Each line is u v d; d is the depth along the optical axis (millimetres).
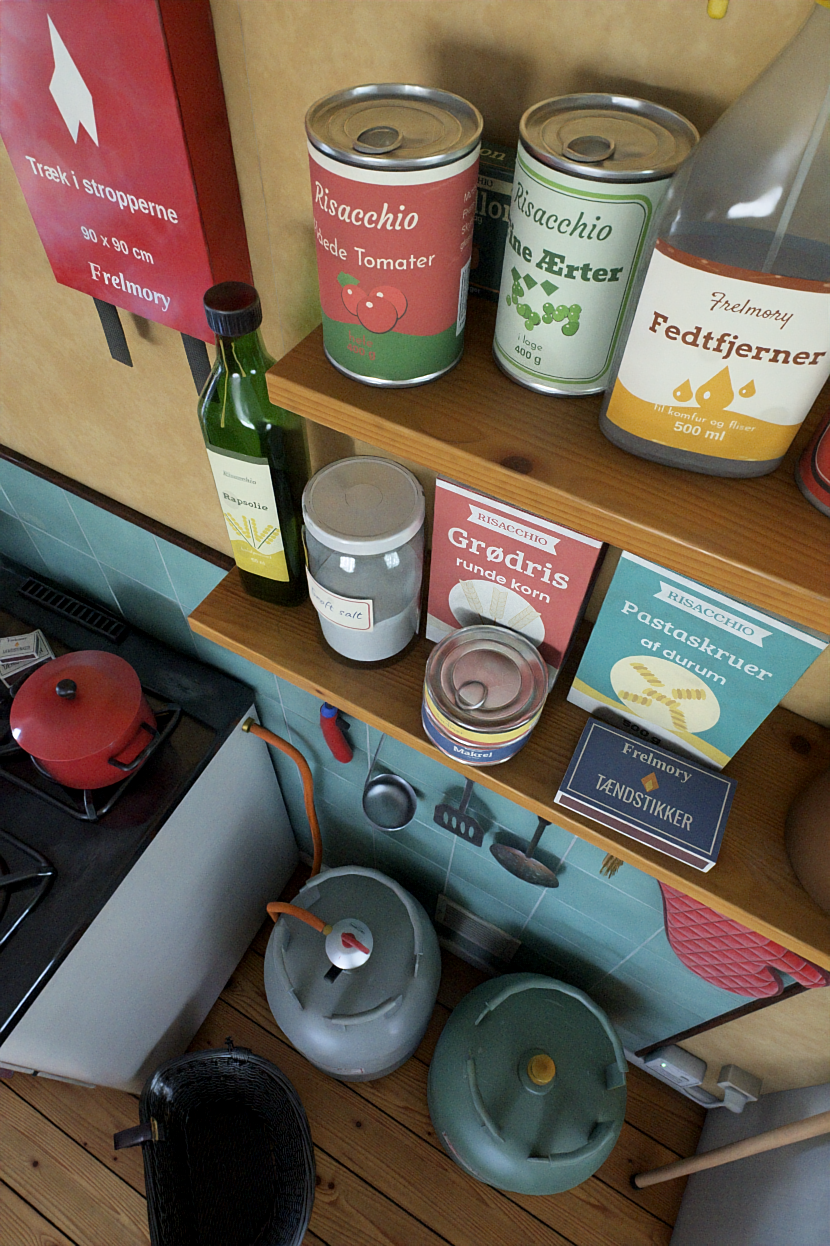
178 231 497
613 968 1219
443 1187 1441
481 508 473
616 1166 1466
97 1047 1137
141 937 1125
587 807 522
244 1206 1412
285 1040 1577
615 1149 1482
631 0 323
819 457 329
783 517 335
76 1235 1387
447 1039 1187
